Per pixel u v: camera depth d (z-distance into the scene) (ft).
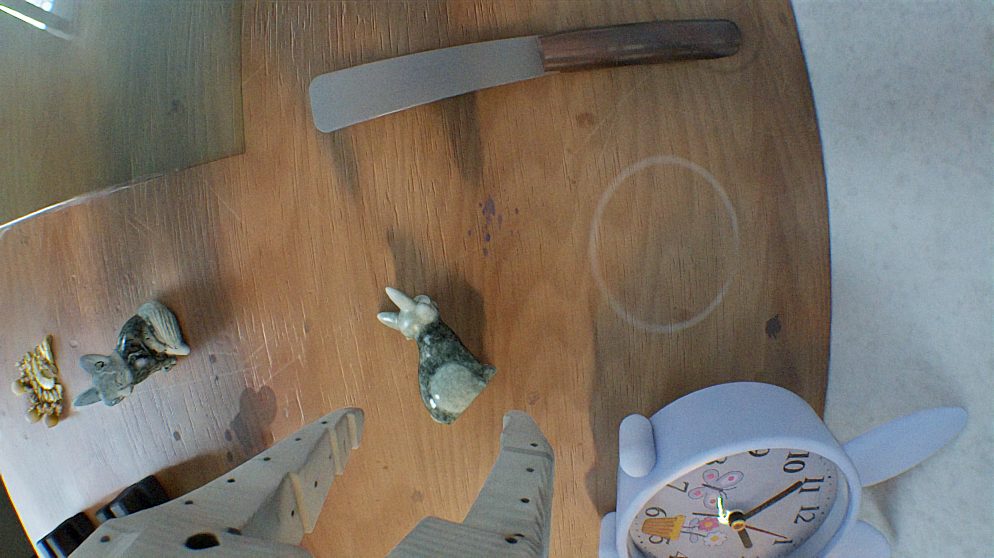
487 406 0.541
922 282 0.408
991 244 0.292
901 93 0.398
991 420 0.280
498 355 0.539
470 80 0.484
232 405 0.506
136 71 0.460
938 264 0.378
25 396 0.456
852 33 0.455
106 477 0.484
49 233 0.454
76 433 0.474
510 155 0.526
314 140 0.500
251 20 0.478
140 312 0.451
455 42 0.510
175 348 0.470
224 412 0.505
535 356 0.544
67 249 0.461
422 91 0.479
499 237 0.530
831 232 0.592
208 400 0.501
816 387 0.603
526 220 0.533
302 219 0.504
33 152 0.440
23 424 0.457
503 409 0.544
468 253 0.528
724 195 0.560
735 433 0.385
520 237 0.533
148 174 0.474
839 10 0.466
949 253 0.359
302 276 0.508
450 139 0.517
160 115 0.471
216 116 0.482
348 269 0.514
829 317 0.597
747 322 0.576
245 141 0.489
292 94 0.492
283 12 0.482
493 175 0.525
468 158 0.521
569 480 0.561
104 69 0.451
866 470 0.365
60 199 0.454
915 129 0.388
